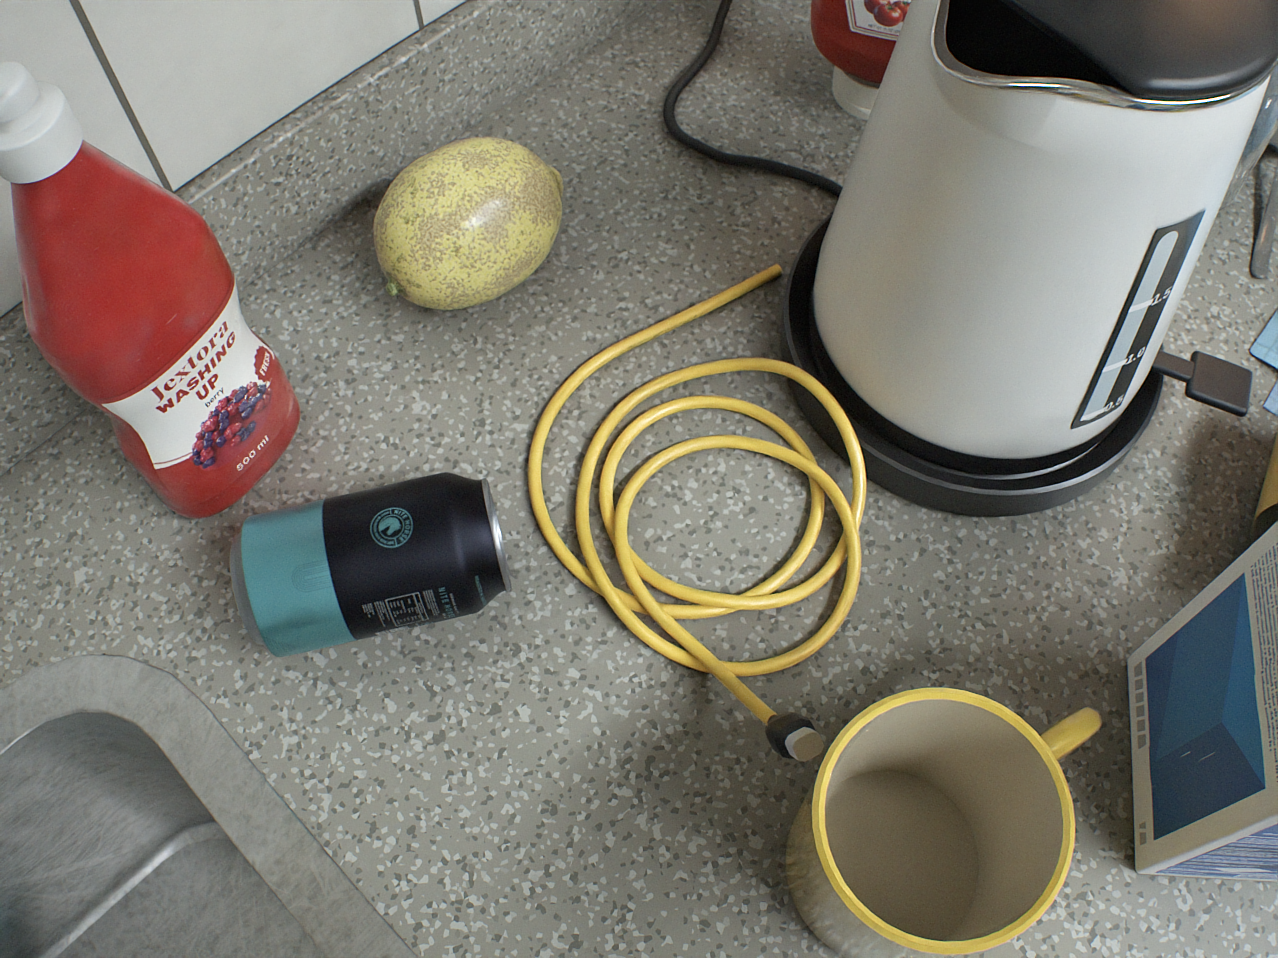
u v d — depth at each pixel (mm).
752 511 475
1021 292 370
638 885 402
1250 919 388
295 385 509
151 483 448
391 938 392
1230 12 305
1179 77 295
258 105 480
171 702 436
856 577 449
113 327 361
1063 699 432
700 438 486
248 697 438
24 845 473
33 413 480
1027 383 407
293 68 480
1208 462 483
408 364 514
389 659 445
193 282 382
